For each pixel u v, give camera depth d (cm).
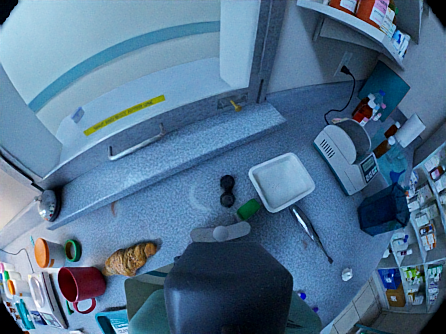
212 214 31.8
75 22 47.8
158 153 28.0
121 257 21.8
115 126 32.1
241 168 37.7
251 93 32.8
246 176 36.6
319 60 35.0
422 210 39.6
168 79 42.8
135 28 90.2
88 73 96.5
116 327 14.8
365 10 7.4
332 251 26.5
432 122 27.5
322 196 33.8
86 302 16.7
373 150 42.6
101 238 26.8
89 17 53.7
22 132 12.7
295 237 29.0
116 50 96.4
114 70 113.0
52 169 19.0
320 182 35.9
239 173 37.0
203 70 45.7
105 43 84.9
